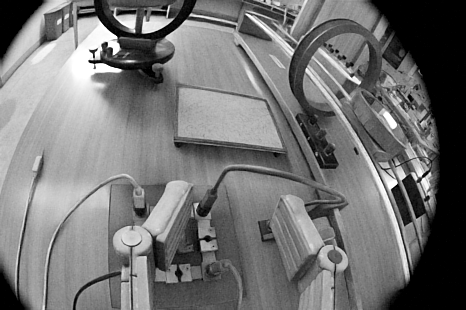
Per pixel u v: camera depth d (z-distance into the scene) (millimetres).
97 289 146
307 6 522
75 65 321
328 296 51
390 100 1246
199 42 483
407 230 294
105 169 219
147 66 290
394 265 200
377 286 175
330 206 154
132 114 277
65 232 166
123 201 191
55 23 1659
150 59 287
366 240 216
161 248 73
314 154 280
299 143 312
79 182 201
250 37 543
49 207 173
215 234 186
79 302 132
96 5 227
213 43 500
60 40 1873
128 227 73
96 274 154
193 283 163
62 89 275
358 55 682
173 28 274
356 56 696
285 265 86
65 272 144
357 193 264
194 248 183
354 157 317
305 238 78
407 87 3294
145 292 51
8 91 1190
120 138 249
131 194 197
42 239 152
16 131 1016
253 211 236
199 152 267
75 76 301
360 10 486
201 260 177
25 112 1126
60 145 219
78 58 338
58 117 242
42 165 196
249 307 170
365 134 209
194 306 152
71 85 285
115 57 276
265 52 487
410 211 176
